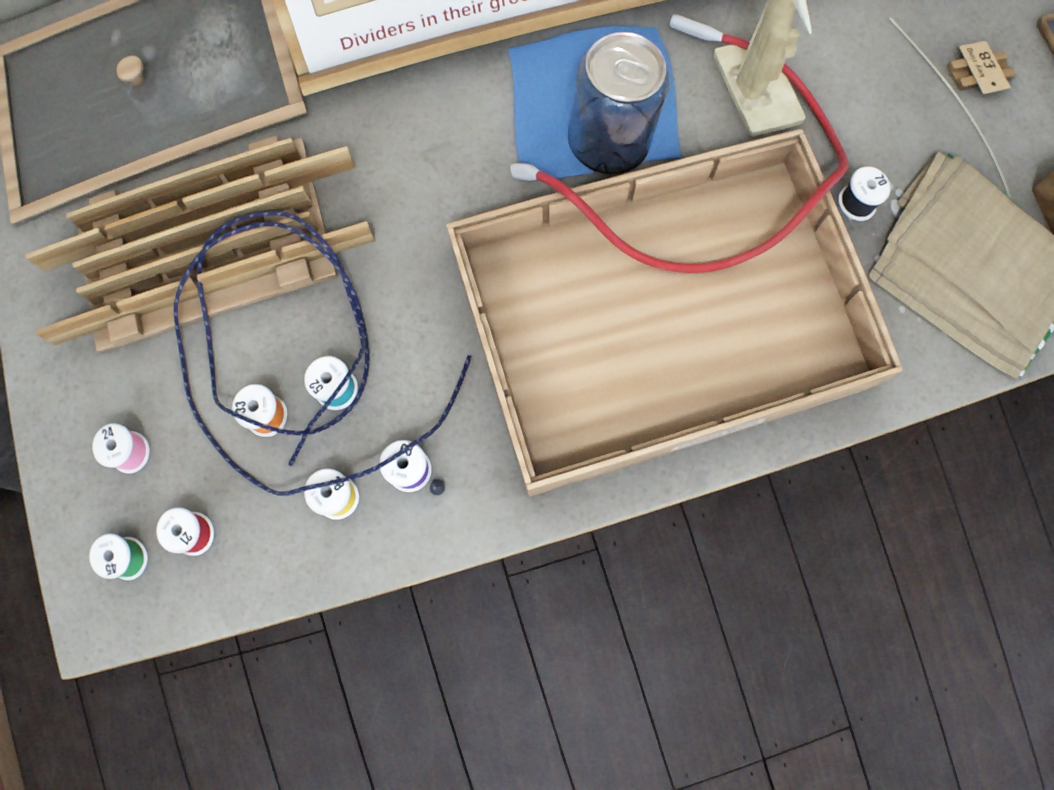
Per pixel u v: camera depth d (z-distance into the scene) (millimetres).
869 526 1381
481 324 614
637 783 1296
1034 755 1297
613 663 1337
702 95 702
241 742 1306
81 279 669
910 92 705
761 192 678
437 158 689
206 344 656
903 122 699
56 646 606
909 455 1406
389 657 1338
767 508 1388
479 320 614
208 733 1309
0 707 1308
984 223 660
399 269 669
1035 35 721
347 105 700
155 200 663
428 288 666
